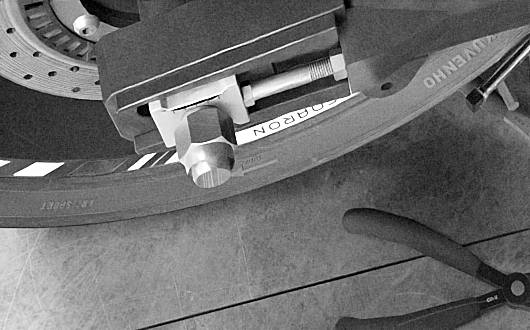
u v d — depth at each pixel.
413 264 1.046
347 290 1.040
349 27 0.723
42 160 0.941
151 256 1.052
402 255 1.049
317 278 1.044
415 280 1.041
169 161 0.979
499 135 1.080
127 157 0.965
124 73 0.731
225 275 1.046
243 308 1.036
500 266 1.044
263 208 1.063
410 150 1.077
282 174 1.012
